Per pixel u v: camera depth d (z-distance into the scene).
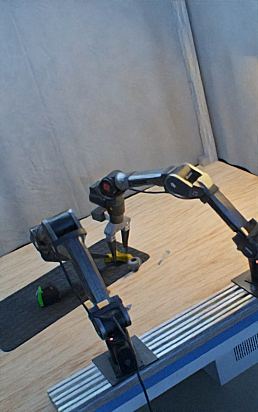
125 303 1.900
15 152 2.265
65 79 2.285
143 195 2.571
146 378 1.583
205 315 1.713
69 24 2.240
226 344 1.720
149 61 2.453
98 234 2.344
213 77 2.487
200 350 1.658
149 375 1.589
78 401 1.521
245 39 2.201
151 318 1.804
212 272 1.951
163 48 2.480
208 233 2.176
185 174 1.748
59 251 1.560
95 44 2.317
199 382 2.327
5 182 2.280
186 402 2.250
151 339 1.679
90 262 1.539
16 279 2.171
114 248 2.063
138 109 2.495
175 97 2.579
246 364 2.326
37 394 1.614
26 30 2.157
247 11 2.132
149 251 2.150
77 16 2.252
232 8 2.180
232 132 2.564
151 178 1.802
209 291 1.863
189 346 1.648
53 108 2.294
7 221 2.334
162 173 1.766
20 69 2.194
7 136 2.230
